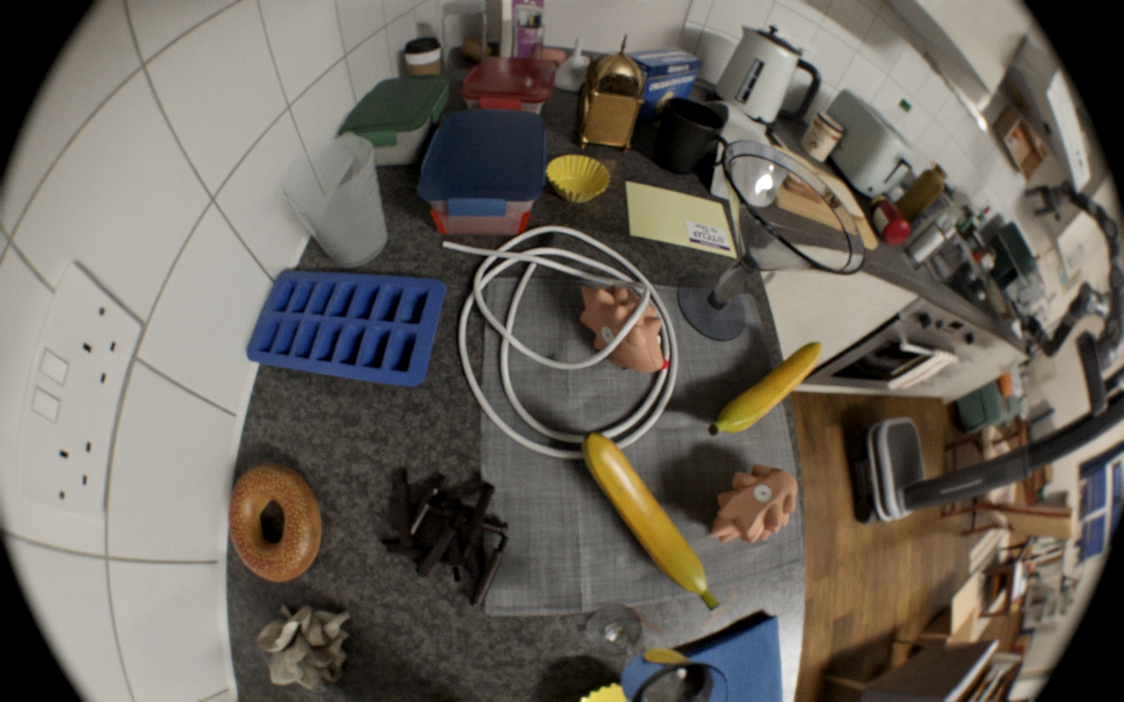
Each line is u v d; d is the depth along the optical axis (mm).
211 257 206
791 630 242
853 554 1103
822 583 1047
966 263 686
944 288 551
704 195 470
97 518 68
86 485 65
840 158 600
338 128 367
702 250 419
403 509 248
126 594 72
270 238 290
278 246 307
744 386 346
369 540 246
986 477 555
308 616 188
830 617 978
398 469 275
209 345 217
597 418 314
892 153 467
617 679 220
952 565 1054
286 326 281
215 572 189
